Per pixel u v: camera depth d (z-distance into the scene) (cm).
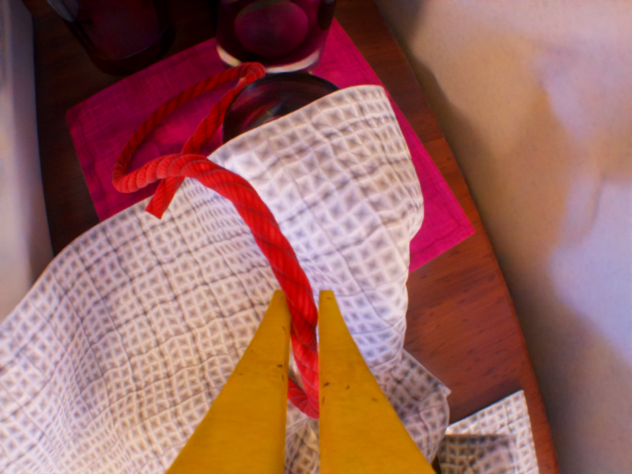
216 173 10.8
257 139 13.9
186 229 19.7
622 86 12.9
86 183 21.0
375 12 25.4
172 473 6.1
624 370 16.7
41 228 18.3
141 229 19.7
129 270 19.7
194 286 20.1
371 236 13.9
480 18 19.7
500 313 22.0
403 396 20.2
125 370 18.8
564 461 23.3
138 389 18.2
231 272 19.6
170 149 21.8
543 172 19.6
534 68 17.5
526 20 16.6
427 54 26.3
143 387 18.2
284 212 14.2
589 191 16.8
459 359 21.2
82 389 18.3
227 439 6.9
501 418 20.4
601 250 17.0
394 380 20.4
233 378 8.3
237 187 10.4
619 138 14.0
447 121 27.1
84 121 21.7
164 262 20.1
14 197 16.3
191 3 24.2
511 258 24.9
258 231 10.2
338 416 7.5
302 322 10.3
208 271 20.1
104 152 21.4
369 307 15.0
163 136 22.0
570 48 14.8
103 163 21.3
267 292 19.0
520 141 20.6
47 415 15.0
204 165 11.2
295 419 16.7
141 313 19.6
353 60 24.2
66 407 17.1
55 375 15.6
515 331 21.8
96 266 18.7
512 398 20.7
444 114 27.2
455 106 25.5
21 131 18.0
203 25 23.9
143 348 19.3
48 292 15.8
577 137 16.4
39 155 21.0
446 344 21.3
